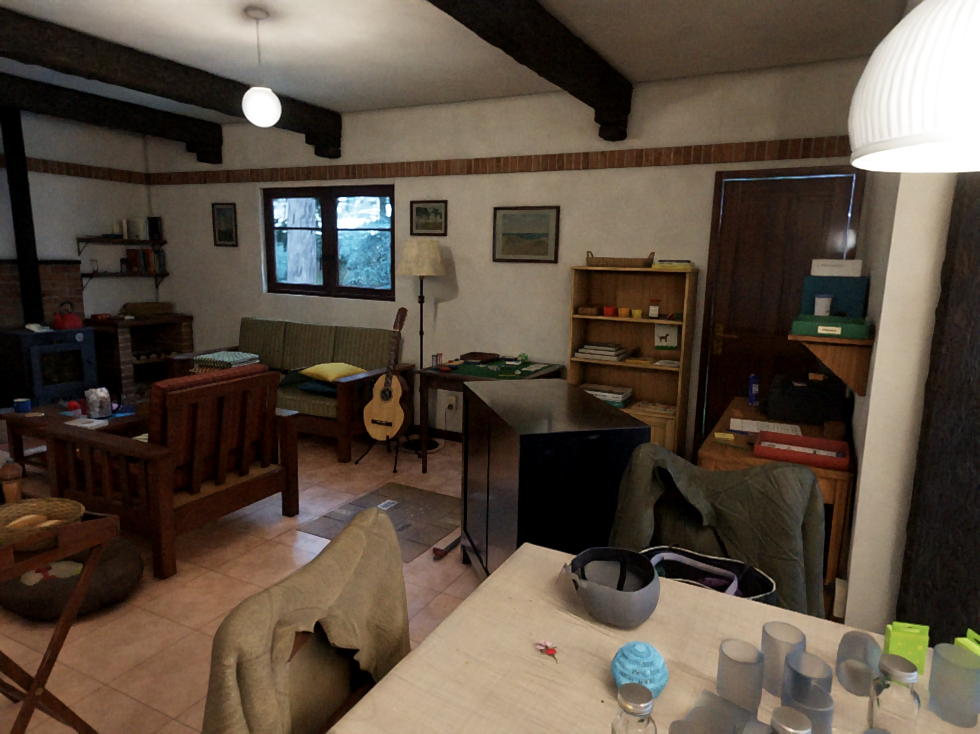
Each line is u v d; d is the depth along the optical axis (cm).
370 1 287.7
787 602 174.8
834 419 298.5
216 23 323.1
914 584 206.8
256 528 350.6
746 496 180.5
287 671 106.4
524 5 269.1
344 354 523.7
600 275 438.3
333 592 118.6
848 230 369.2
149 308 627.7
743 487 179.9
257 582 294.9
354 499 392.7
